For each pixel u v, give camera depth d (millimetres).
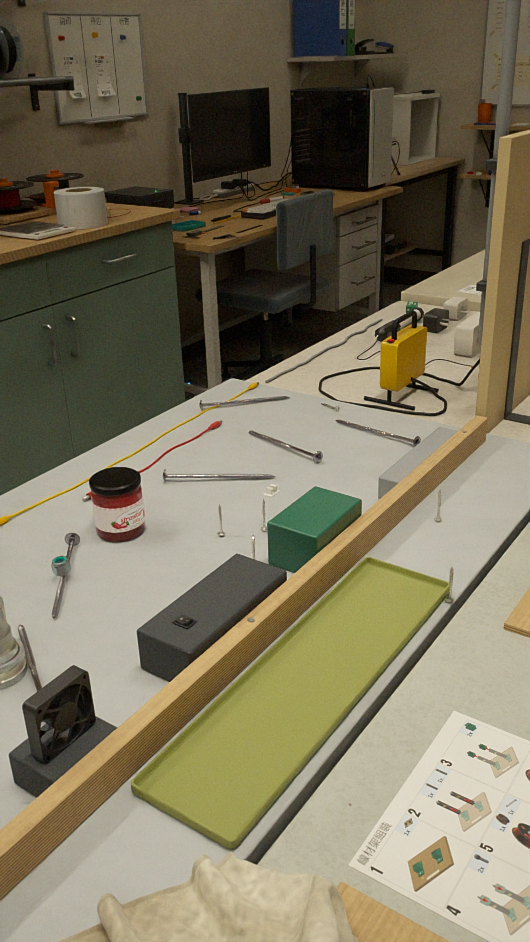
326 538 986
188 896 622
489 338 1311
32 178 2962
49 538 1099
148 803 705
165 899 616
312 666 851
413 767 732
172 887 627
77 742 721
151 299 2908
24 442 2584
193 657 808
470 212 4861
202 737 767
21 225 2594
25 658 867
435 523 1103
